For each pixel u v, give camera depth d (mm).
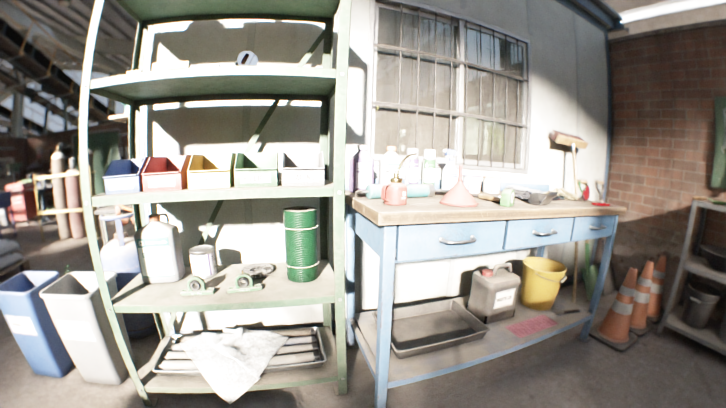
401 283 1701
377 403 1013
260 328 1475
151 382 893
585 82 1887
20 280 790
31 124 6873
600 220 1236
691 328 1169
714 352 999
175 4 824
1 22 2160
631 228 1996
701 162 1323
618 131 2036
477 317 1454
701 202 1105
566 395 1056
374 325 1407
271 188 887
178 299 892
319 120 1348
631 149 1935
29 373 703
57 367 784
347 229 1363
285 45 1206
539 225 1072
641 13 3111
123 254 1202
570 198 1427
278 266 1294
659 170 1697
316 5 1030
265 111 1255
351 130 1409
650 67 1586
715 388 743
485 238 988
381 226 877
